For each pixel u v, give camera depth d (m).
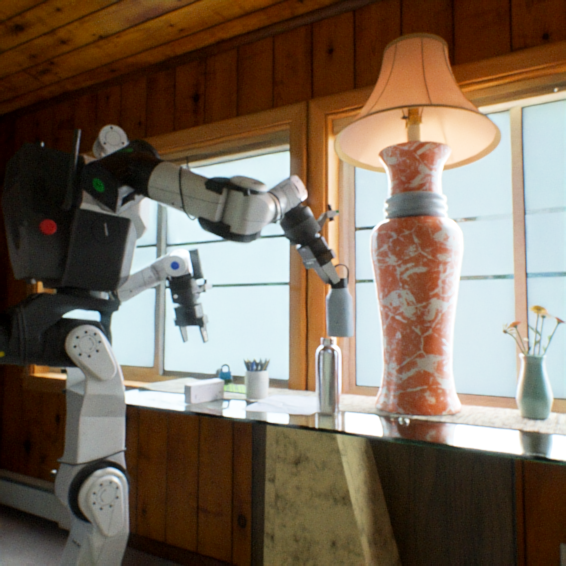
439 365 1.457
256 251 2.244
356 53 1.901
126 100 2.523
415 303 1.450
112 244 1.206
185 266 1.507
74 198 1.168
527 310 1.649
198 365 2.369
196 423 2.173
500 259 1.734
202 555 2.103
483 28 1.672
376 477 1.386
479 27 1.679
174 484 2.213
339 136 1.584
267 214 1.069
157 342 2.453
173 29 2.166
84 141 2.666
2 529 2.492
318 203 1.926
